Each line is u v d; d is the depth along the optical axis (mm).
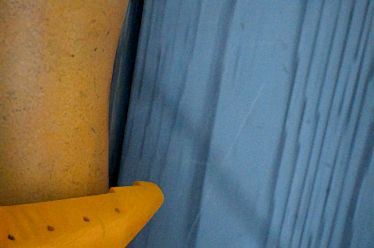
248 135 165
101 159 148
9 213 115
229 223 171
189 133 169
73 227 121
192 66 166
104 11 131
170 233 176
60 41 125
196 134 169
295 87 159
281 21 157
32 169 132
